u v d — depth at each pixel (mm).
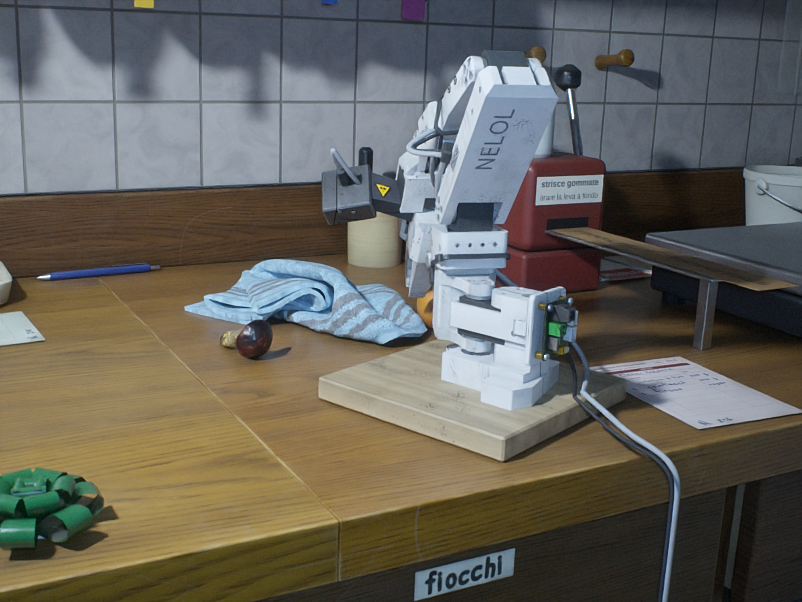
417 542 603
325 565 575
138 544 537
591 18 1394
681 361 884
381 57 1258
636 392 801
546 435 696
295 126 1226
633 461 674
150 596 527
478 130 679
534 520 644
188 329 935
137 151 1142
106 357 846
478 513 620
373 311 902
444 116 744
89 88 1101
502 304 721
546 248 1094
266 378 807
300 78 1214
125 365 827
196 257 1195
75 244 1124
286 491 607
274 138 1216
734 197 1595
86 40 1087
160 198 1157
